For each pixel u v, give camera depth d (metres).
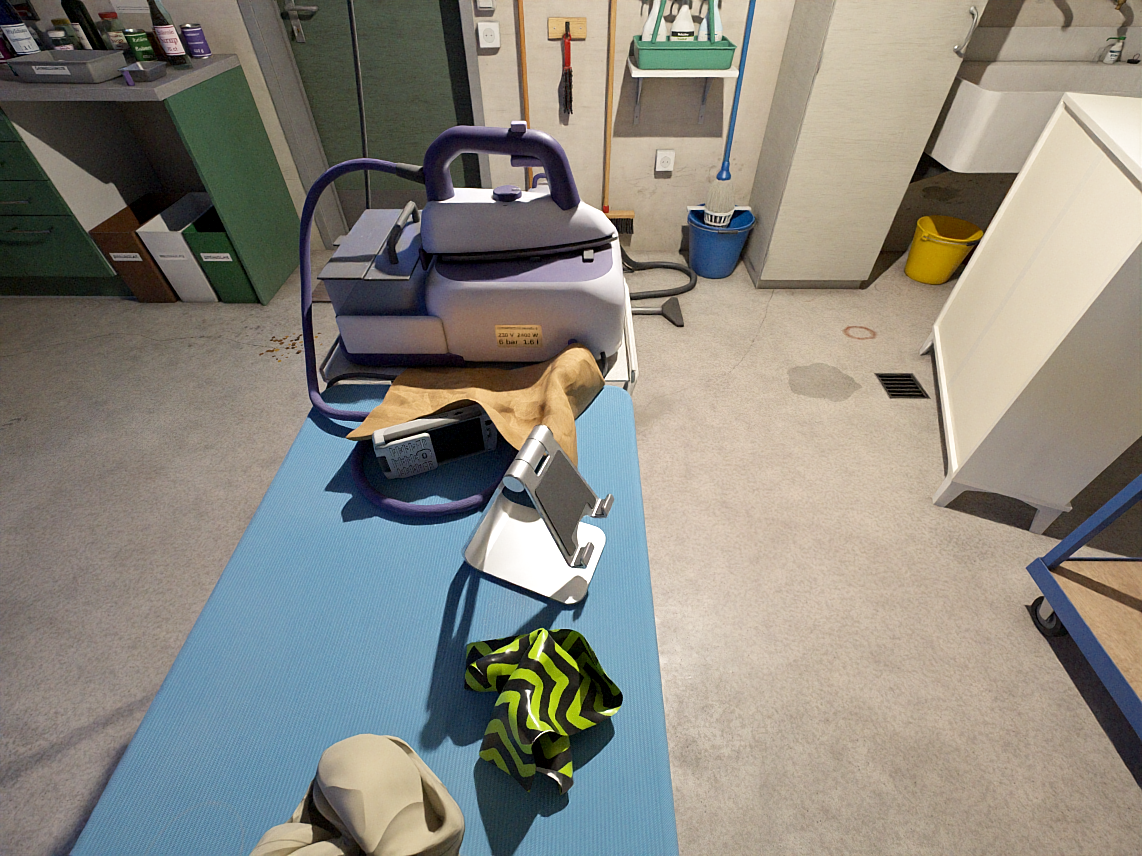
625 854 0.352
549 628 0.463
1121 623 1.203
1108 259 1.155
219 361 2.197
